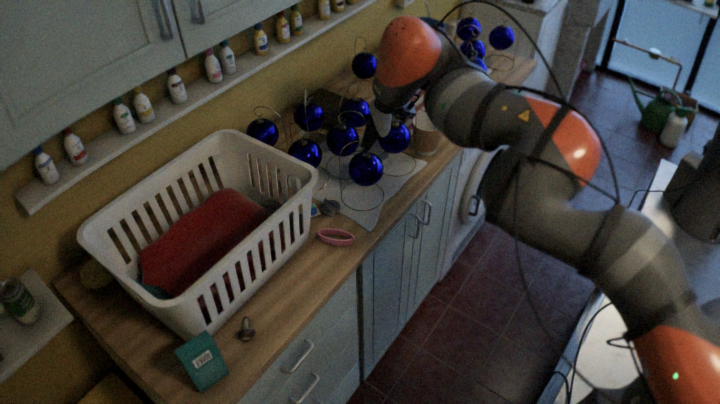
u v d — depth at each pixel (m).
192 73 1.332
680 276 0.656
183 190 1.441
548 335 0.683
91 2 0.710
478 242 2.428
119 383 1.432
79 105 0.770
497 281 2.254
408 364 1.967
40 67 0.682
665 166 1.524
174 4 0.842
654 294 0.657
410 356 1.991
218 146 1.294
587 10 2.700
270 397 1.184
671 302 0.636
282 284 1.185
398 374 1.936
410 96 1.080
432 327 2.086
